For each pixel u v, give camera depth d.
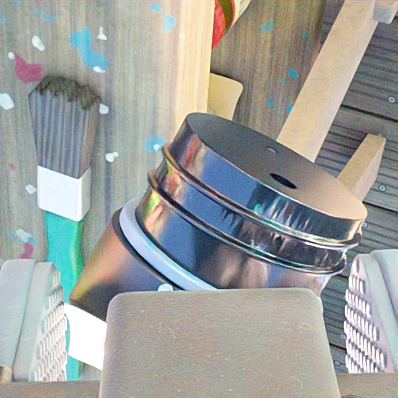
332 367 0.149
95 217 0.567
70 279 0.585
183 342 0.152
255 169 0.227
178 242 0.228
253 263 0.225
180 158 0.232
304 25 1.077
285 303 0.161
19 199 0.582
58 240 0.569
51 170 0.539
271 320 0.157
